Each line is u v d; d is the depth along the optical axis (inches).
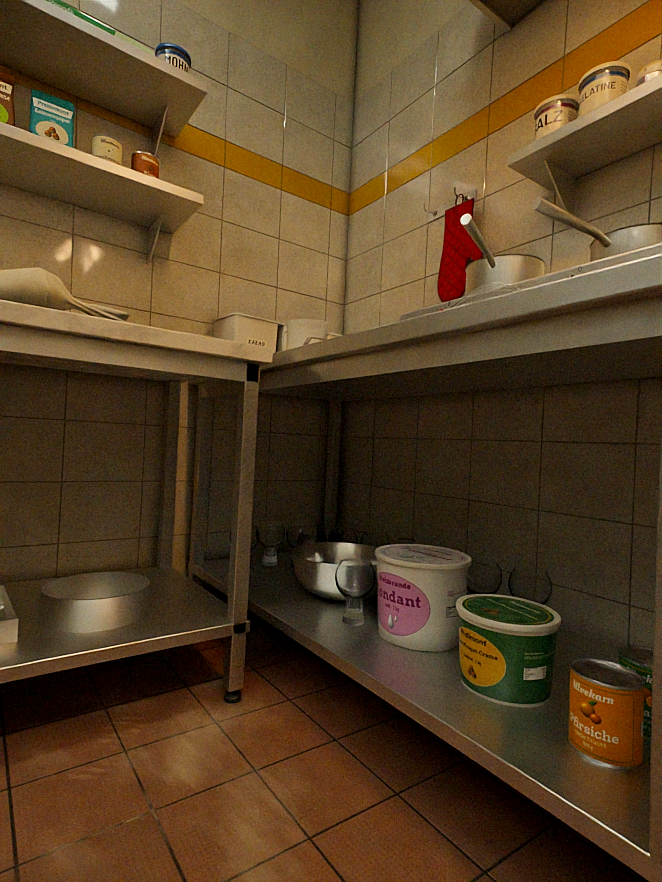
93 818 34.65
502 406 61.82
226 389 64.98
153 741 43.35
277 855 32.26
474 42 68.18
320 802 36.92
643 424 48.95
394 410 77.63
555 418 56.19
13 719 45.91
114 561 68.14
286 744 43.60
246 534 50.21
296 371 50.95
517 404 60.14
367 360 41.75
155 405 70.75
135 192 59.87
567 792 27.58
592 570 52.28
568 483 54.69
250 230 78.60
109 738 43.50
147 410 70.13
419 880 30.94
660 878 23.39
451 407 68.39
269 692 52.36
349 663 42.04
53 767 39.64
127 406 68.59
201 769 39.93
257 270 79.45
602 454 51.92
